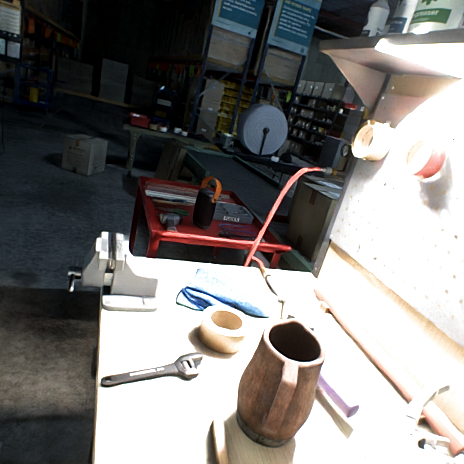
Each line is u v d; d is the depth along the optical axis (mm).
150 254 1433
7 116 6899
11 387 1644
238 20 8550
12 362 1770
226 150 5234
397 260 947
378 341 997
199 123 9392
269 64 9367
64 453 1436
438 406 814
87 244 3050
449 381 797
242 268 1225
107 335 767
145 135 8792
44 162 4832
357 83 1066
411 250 910
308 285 1231
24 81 7863
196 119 9535
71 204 3750
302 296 1147
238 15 8505
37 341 1933
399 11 821
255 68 9329
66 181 4359
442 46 636
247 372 622
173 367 715
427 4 724
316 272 1294
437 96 909
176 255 3273
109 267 813
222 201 2123
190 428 611
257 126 5121
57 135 6472
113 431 572
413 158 918
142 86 13411
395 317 953
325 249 1261
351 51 892
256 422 594
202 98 9198
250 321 947
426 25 723
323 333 981
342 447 653
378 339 998
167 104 10860
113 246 863
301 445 635
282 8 8710
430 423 739
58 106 9601
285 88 10097
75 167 4720
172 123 12412
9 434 1450
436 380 825
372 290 1039
